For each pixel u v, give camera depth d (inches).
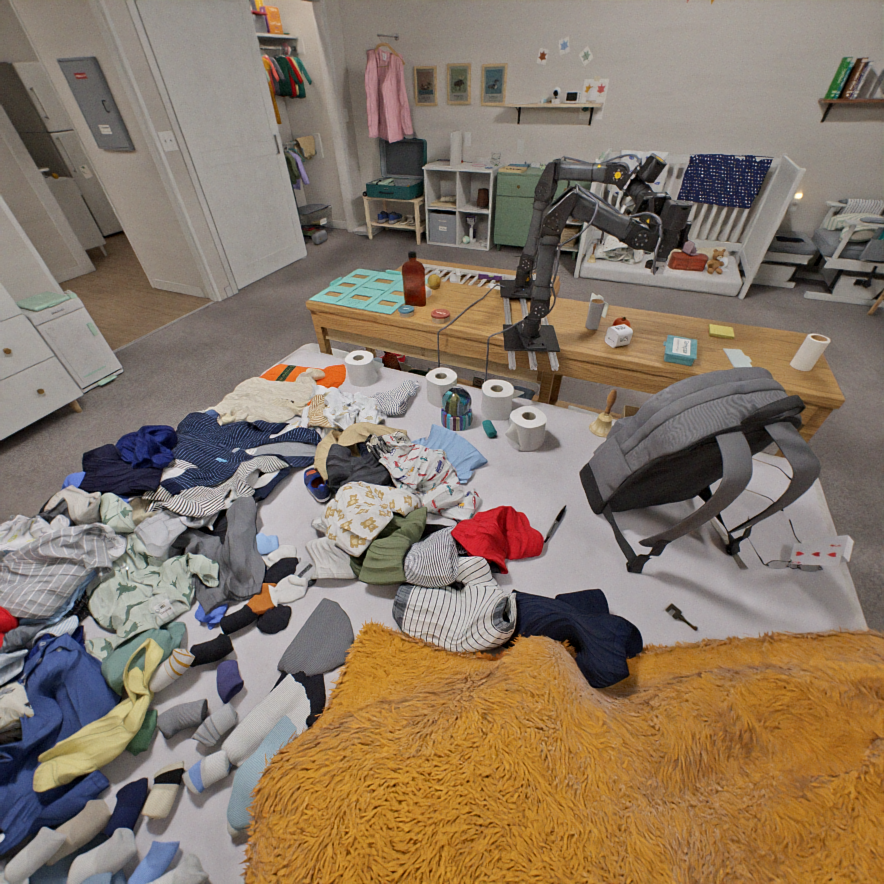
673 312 128.83
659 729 25.04
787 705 27.53
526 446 49.82
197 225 129.10
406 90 166.19
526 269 66.20
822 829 23.00
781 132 131.81
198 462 46.81
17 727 28.50
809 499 43.85
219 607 35.57
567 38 138.16
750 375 31.05
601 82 141.47
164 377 107.18
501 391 53.26
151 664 30.50
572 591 36.74
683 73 132.43
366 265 166.89
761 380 30.61
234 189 138.45
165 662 31.04
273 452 50.19
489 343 60.56
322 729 26.32
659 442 31.39
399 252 178.14
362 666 31.16
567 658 29.01
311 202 205.77
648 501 41.12
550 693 25.12
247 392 58.73
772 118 130.71
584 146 154.30
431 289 72.91
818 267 148.43
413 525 38.83
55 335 93.03
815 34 117.33
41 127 174.26
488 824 19.04
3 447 87.84
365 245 186.53
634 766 22.89
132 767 28.02
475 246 179.72
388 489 42.73
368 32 159.30
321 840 19.30
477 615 32.92
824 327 119.37
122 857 23.35
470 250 178.01
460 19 146.11
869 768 24.11
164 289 151.86
